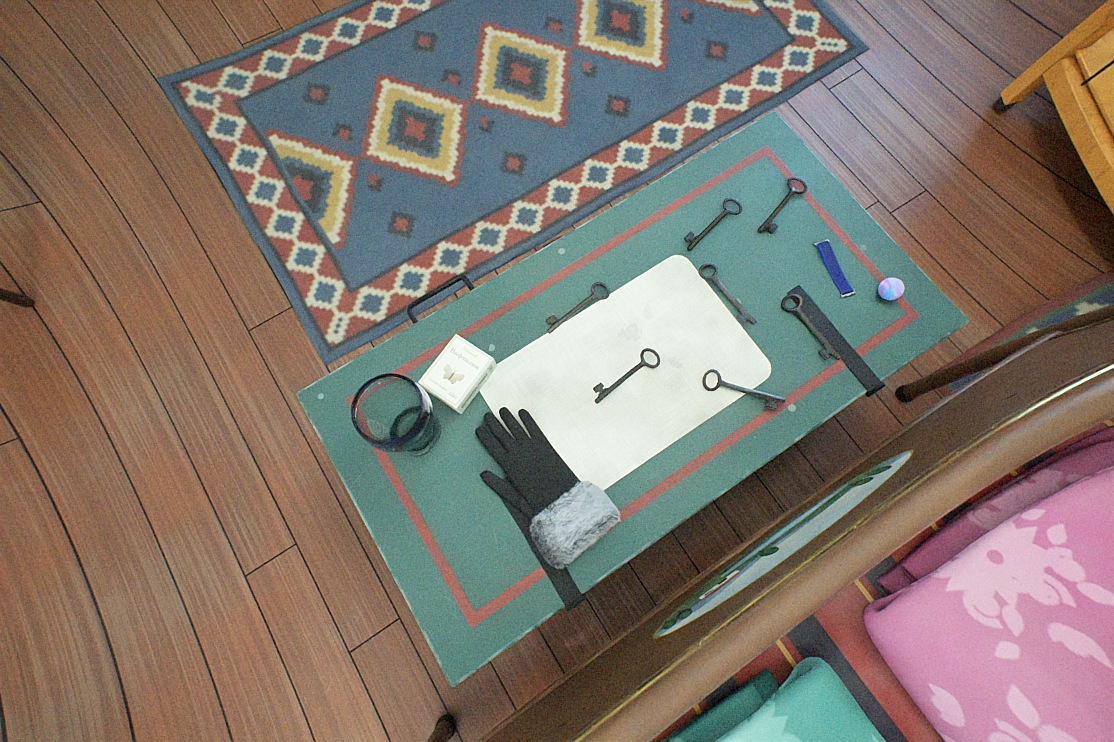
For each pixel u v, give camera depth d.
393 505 0.880
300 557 1.372
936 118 1.726
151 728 1.284
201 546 1.380
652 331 0.958
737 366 0.941
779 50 1.796
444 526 0.870
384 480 0.891
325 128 1.712
